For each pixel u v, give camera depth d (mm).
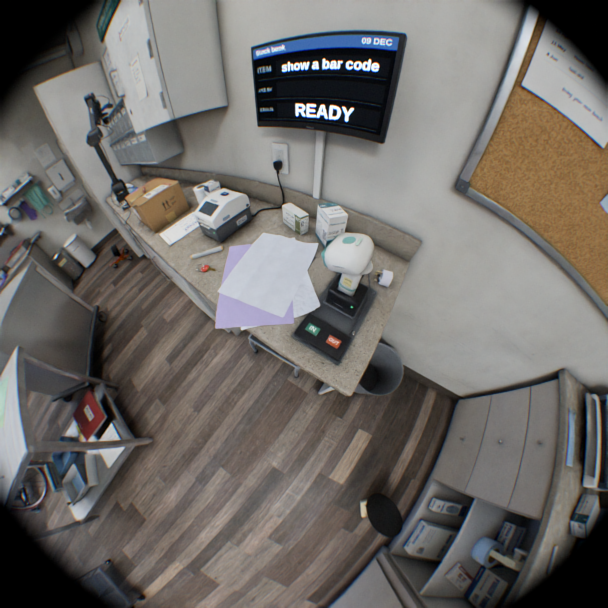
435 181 358
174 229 654
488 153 221
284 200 685
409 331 869
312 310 454
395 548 461
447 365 865
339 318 450
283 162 555
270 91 314
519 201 236
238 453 909
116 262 1691
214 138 602
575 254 180
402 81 216
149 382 1090
